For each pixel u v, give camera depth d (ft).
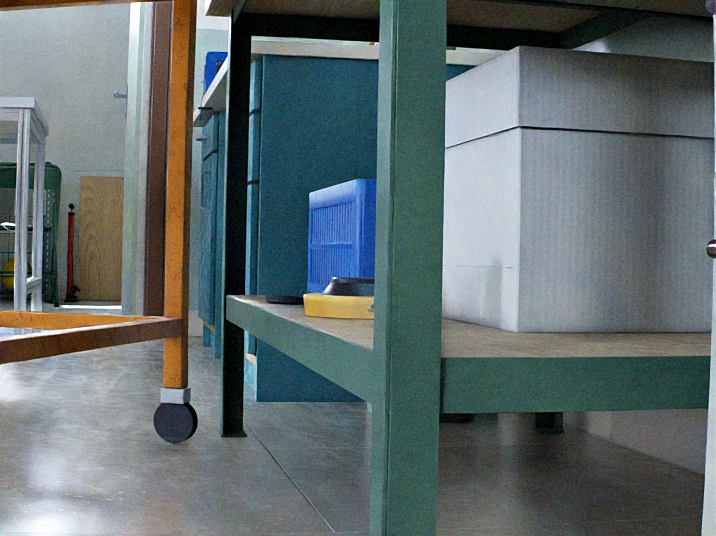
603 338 3.562
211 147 11.843
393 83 2.748
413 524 2.768
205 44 14.717
